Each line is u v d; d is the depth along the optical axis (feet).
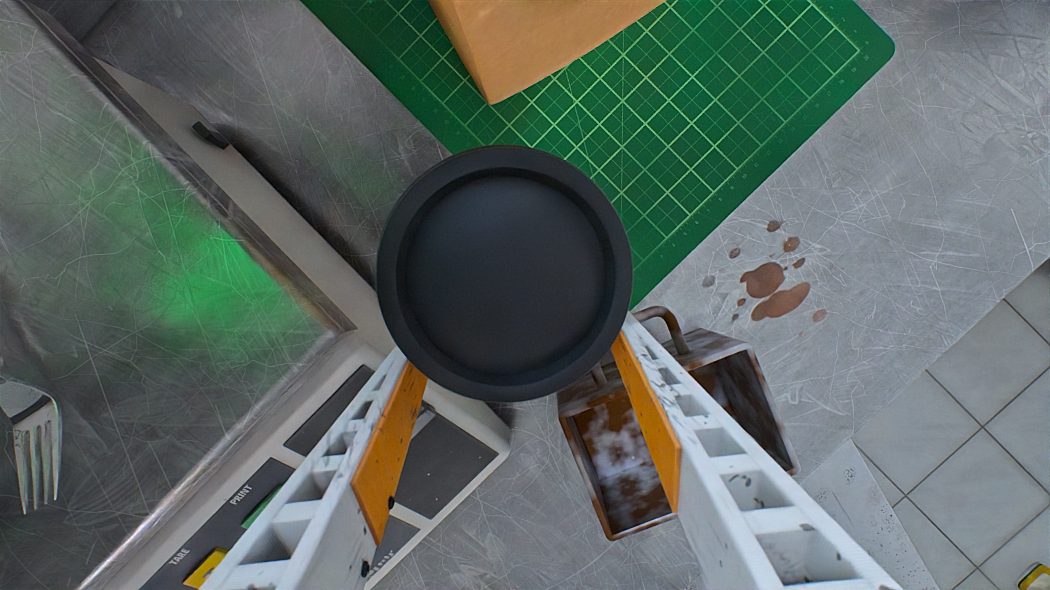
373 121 1.076
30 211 0.670
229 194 0.802
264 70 1.085
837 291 1.036
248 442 0.760
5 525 0.687
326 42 1.076
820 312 1.037
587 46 1.017
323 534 0.197
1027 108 1.004
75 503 0.680
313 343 0.655
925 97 1.014
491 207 0.296
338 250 1.090
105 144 0.661
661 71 1.031
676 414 0.245
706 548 0.204
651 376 0.283
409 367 0.340
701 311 1.052
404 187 1.077
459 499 0.935
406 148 1.074
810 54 1.014
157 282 0.663
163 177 0.658
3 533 0.688
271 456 0.772
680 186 1.036
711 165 1.032
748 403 0.914
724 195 1.032
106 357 0.671
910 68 1.013
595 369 0.891
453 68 1.053
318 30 1.076
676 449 0.225
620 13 0.971
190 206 0.658
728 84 1.024
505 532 1.091
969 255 1.019
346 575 0.213
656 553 1.075
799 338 1.043
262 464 0.772
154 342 0.667
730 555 0.176
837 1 1.007
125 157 0.660
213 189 0.707
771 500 0.199
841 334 1.038
